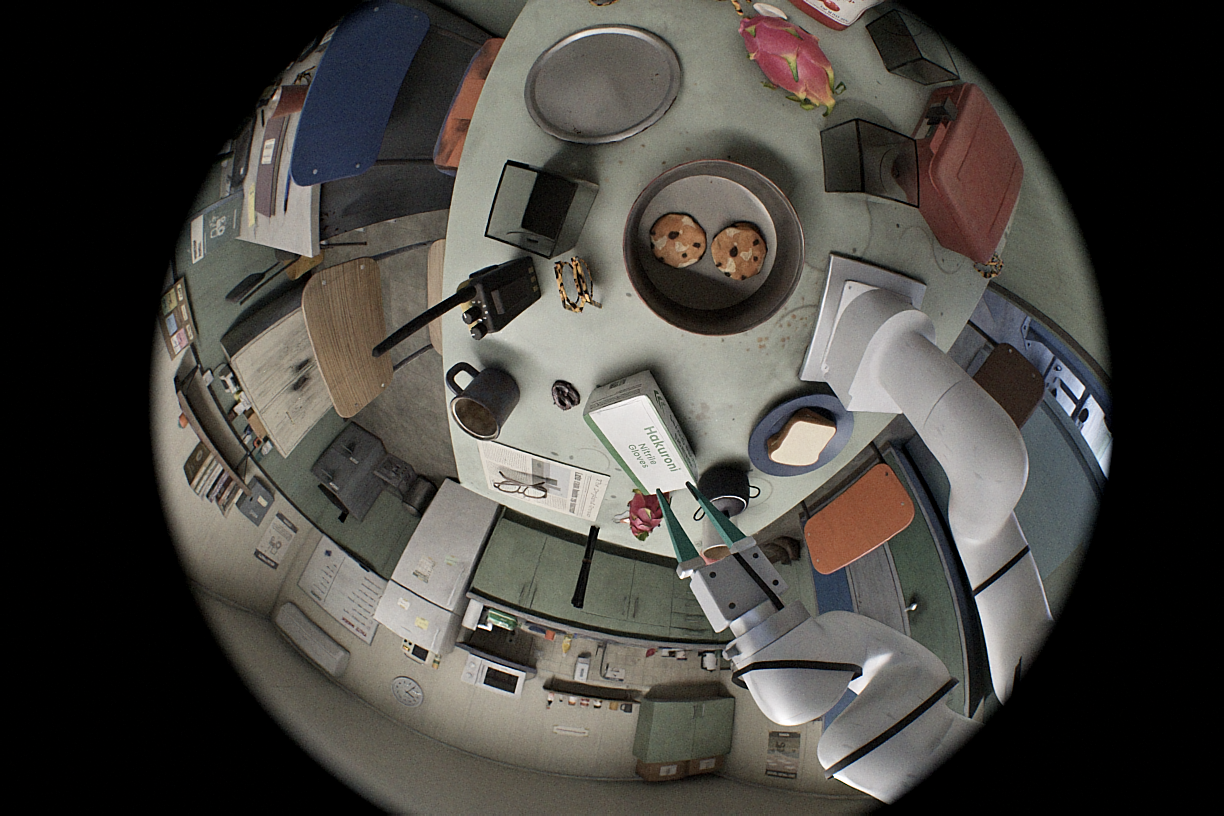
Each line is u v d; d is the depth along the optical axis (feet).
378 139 0.772
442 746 2.168
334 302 1.143
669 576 7.406
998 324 2.124
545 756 3.145
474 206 0.870
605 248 0.959
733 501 1.433
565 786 2.149
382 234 2.991
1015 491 0.189
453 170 1.432
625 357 1.242
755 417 1.350
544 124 0.642
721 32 0.347
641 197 0.657
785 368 1.159
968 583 1.578
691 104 0.583
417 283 3.555
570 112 0.623
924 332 0.647
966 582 1.771
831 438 1.233
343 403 1.519
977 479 0.299
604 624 5.780
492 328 0.798
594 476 1.794
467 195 0.839
